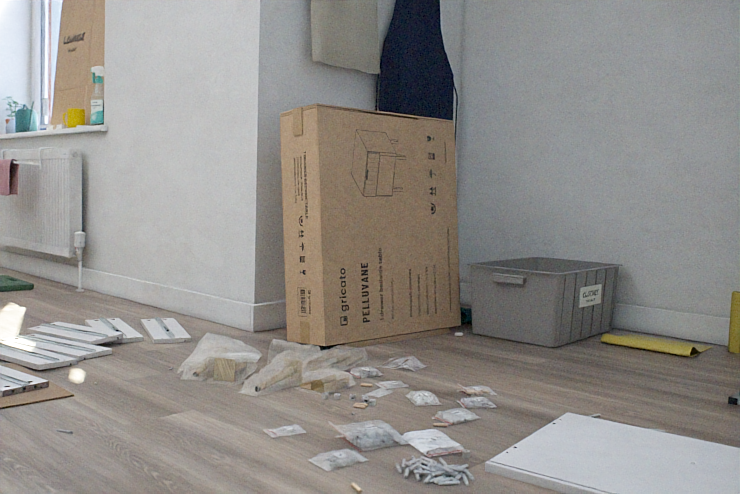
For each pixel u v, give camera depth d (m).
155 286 2.925
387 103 2.849
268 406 1.652
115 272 3.191
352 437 1.428
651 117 2.656
